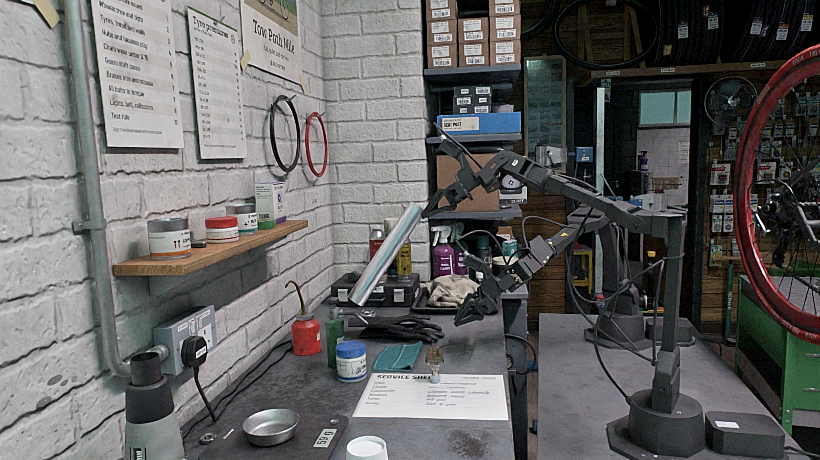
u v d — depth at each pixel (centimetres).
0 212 65.7
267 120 145.2
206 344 99.7
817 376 212.7
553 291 433.1
